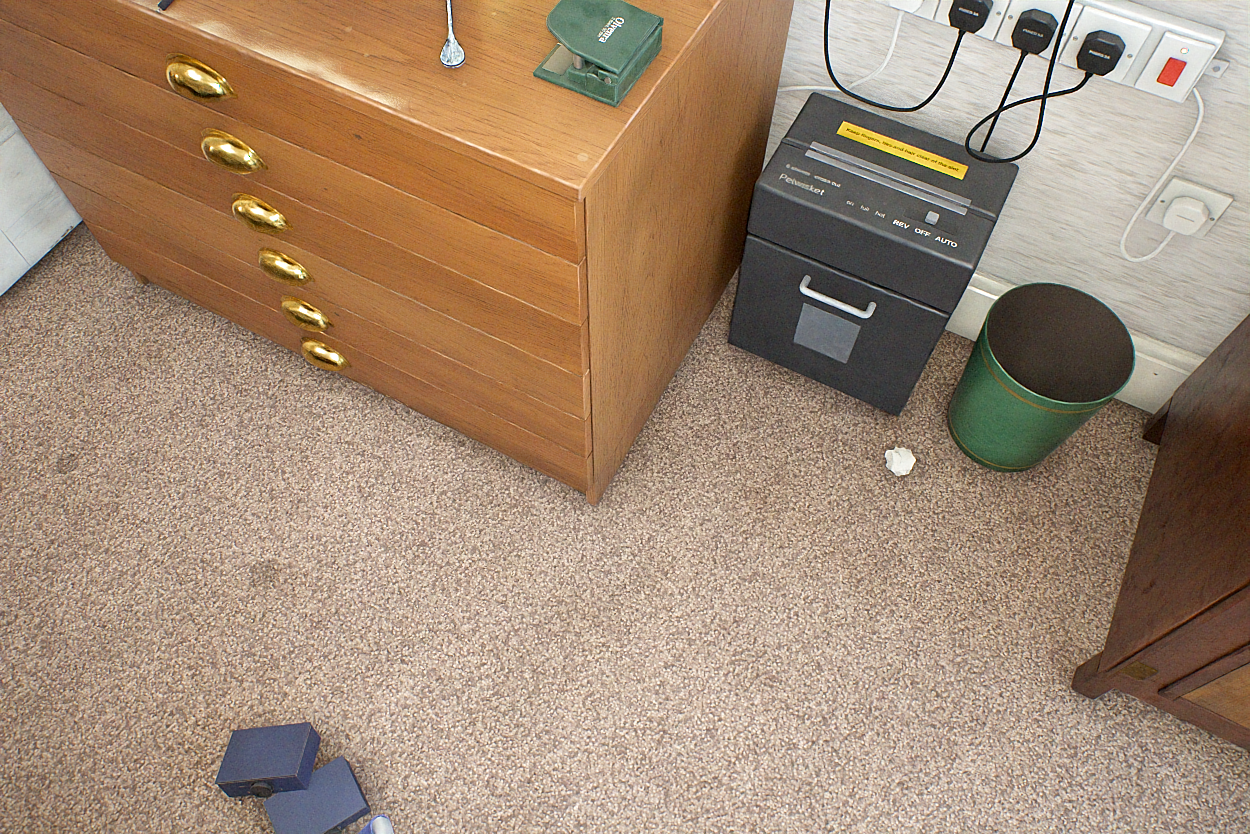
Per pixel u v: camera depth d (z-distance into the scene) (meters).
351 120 1.042
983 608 1.552
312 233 1.296
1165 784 1.419
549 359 1.253
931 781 1.416
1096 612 1.552
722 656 1.505
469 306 1.245
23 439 1.678
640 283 1.304
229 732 1.434
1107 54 1.236
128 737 1.428
